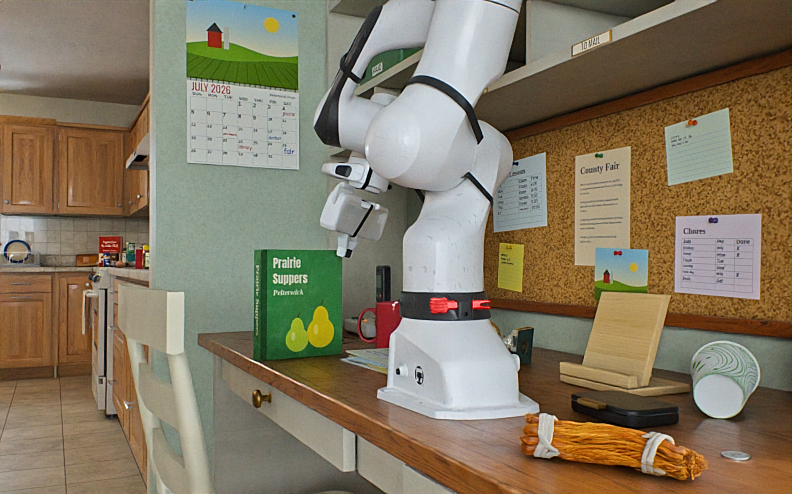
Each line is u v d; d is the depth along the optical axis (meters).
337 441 0.975
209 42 1.804
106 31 4.441
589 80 1.130
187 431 0.938
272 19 1.878
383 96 1.294
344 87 1.169
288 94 1.888
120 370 3.701
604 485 0.556
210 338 1.635
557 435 0.623
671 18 0.848
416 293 0.895
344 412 0.862
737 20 0.852
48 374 5.680
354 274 1.924
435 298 0.856
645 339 0.949
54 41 4.636
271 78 1.873
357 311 1.926
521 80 1.125
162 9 1.759
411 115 0.838
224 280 1.810
